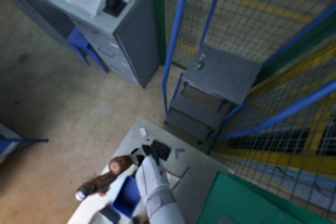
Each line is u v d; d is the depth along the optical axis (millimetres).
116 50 1121
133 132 798
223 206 357
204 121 1132
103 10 908
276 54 859
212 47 1022
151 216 291
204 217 354
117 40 976
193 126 1375
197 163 728
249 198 358
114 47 1091
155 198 289
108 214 673
